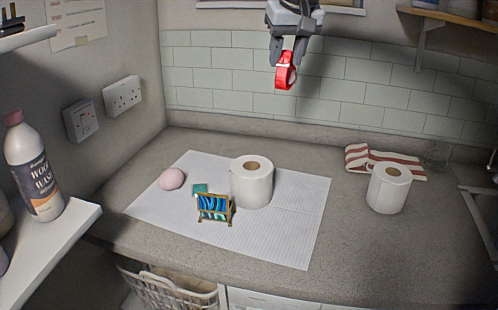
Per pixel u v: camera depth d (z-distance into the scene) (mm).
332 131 1010
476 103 841
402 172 713
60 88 599
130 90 839
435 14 584
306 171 891
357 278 549
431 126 922
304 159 951
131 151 939
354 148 956
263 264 585
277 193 794
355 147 960
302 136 1046
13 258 348
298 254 608
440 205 742
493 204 784
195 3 896
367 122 974
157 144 1018
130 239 623
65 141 640
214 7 890
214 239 641
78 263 704
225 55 975
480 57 775
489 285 491
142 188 793
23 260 350
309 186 823
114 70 791
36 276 331
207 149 994
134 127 939
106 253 835
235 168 717
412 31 803
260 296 611
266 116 1050
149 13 904
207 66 1008
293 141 1057
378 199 710
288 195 787
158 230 656
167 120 1144
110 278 855
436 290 504
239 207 740
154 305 878
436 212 717
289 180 847
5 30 265
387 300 498
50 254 372
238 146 1017
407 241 632
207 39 960
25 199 397
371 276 551
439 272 543
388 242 633
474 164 933
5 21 260
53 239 399
